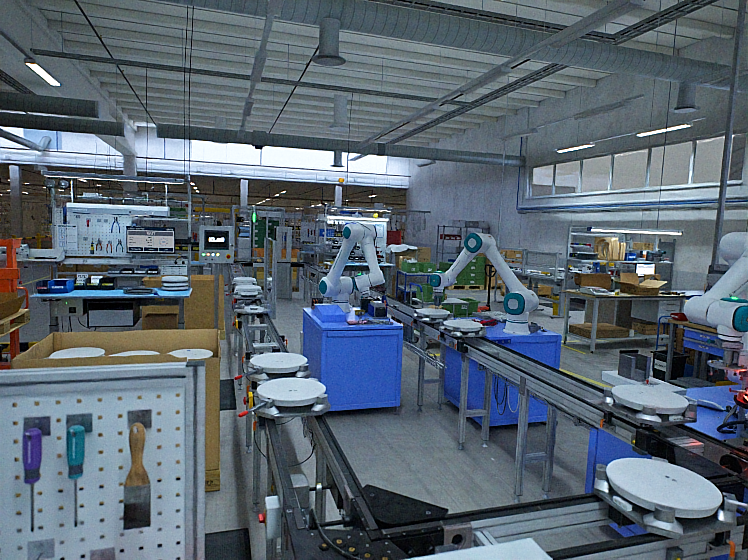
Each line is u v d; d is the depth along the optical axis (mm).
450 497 3407
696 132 10119
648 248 11023
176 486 1105
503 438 4415
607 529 3103
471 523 1586
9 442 999
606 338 7954
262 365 2860
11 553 1022
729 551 1617
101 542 1071
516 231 16203
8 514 1013
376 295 7096
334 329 4601
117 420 1054
